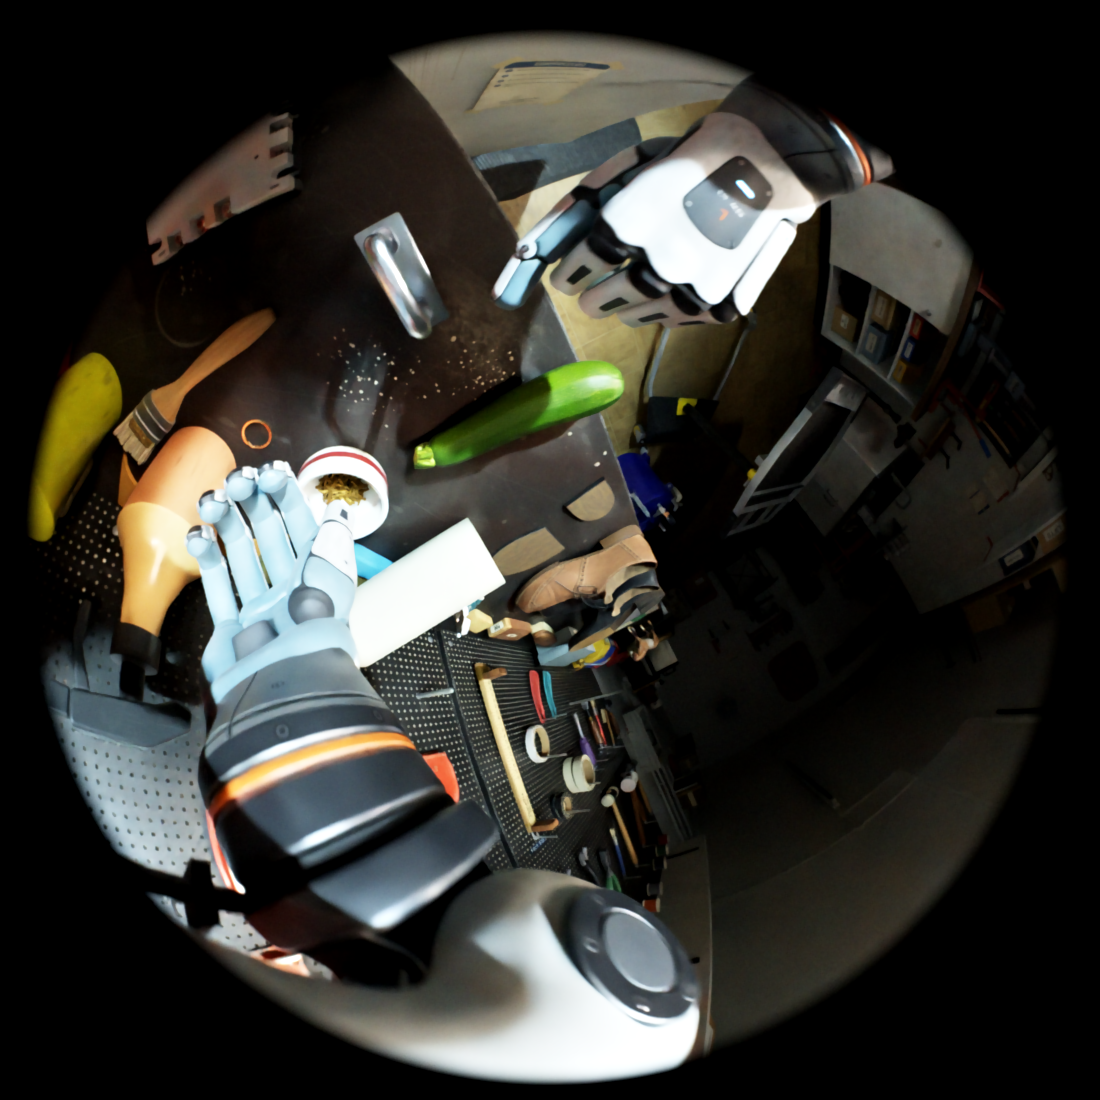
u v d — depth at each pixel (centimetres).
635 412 139.8
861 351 86.1
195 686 14.6
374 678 38.7
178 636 14.7
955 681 83.1
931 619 127.7
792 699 327.7
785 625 360.3
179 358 8.1
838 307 83.0
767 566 412.1
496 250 14.4
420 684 46.8
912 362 57.3
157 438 9.9
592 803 71.9
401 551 37.6
